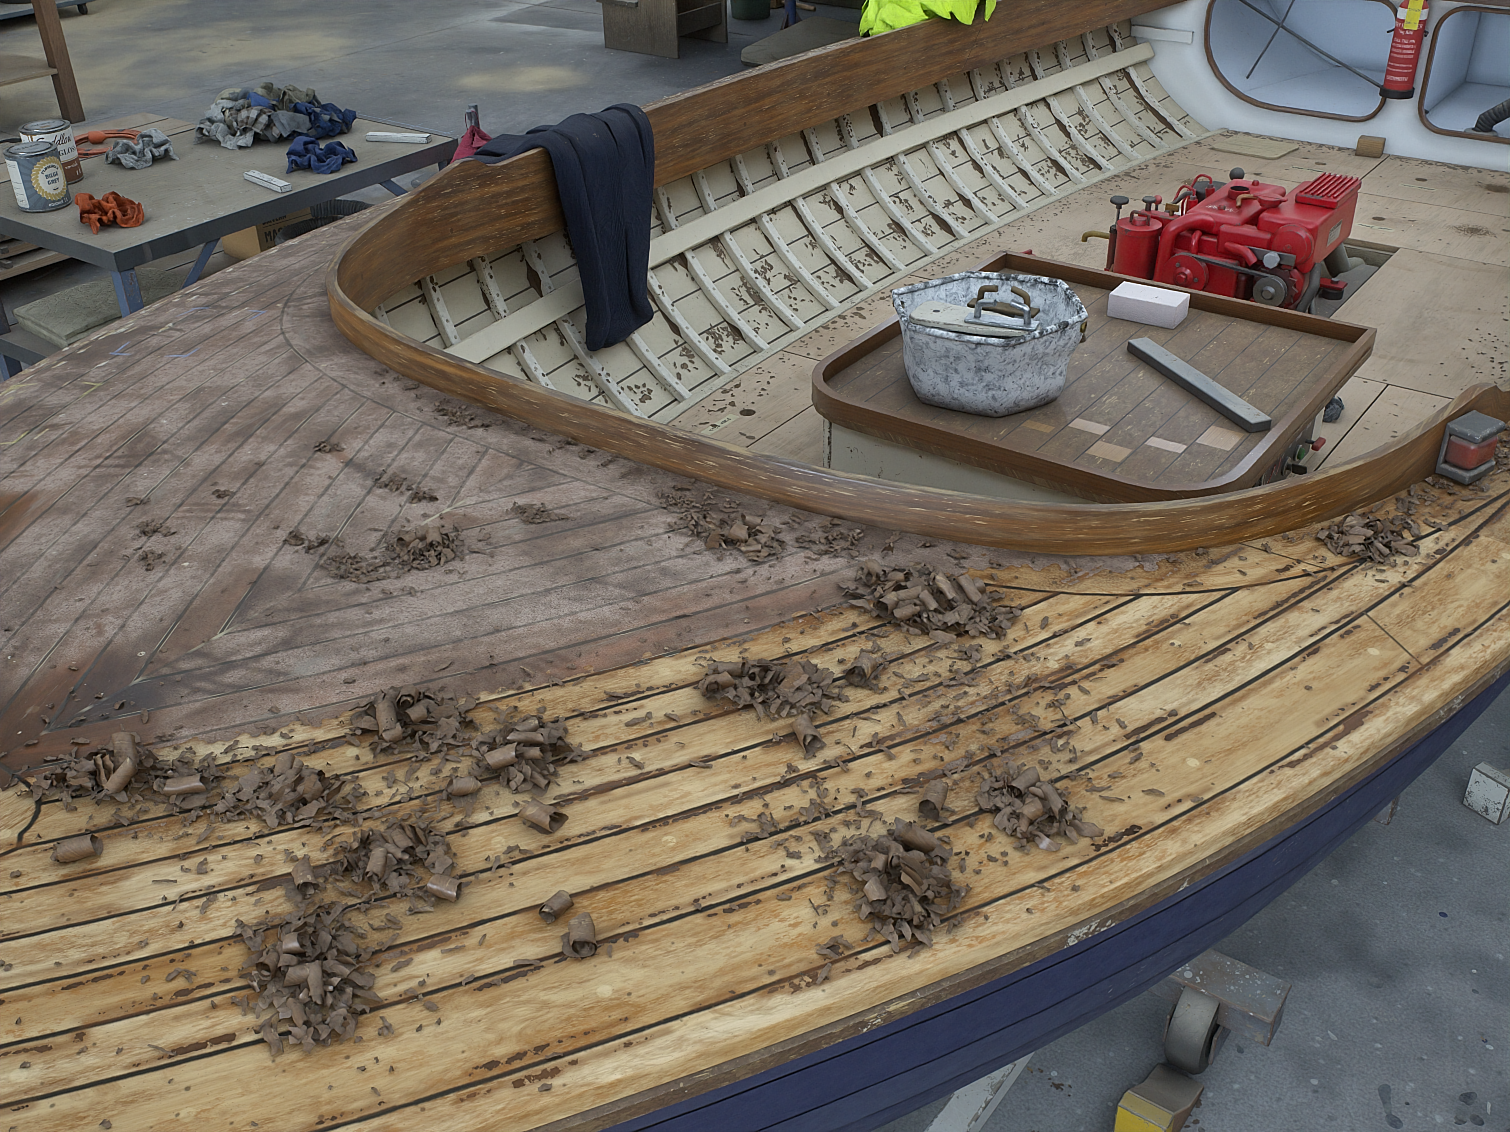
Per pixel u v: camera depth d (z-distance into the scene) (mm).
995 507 1490
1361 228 3824
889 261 3662
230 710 1272
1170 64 4628
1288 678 1356
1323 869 2491
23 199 3188
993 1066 1354
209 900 1083
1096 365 2616
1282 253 3162
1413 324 3293
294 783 1158
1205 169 4268
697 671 1326
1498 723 2812
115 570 1475
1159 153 4401
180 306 2194
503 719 1256
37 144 3196
